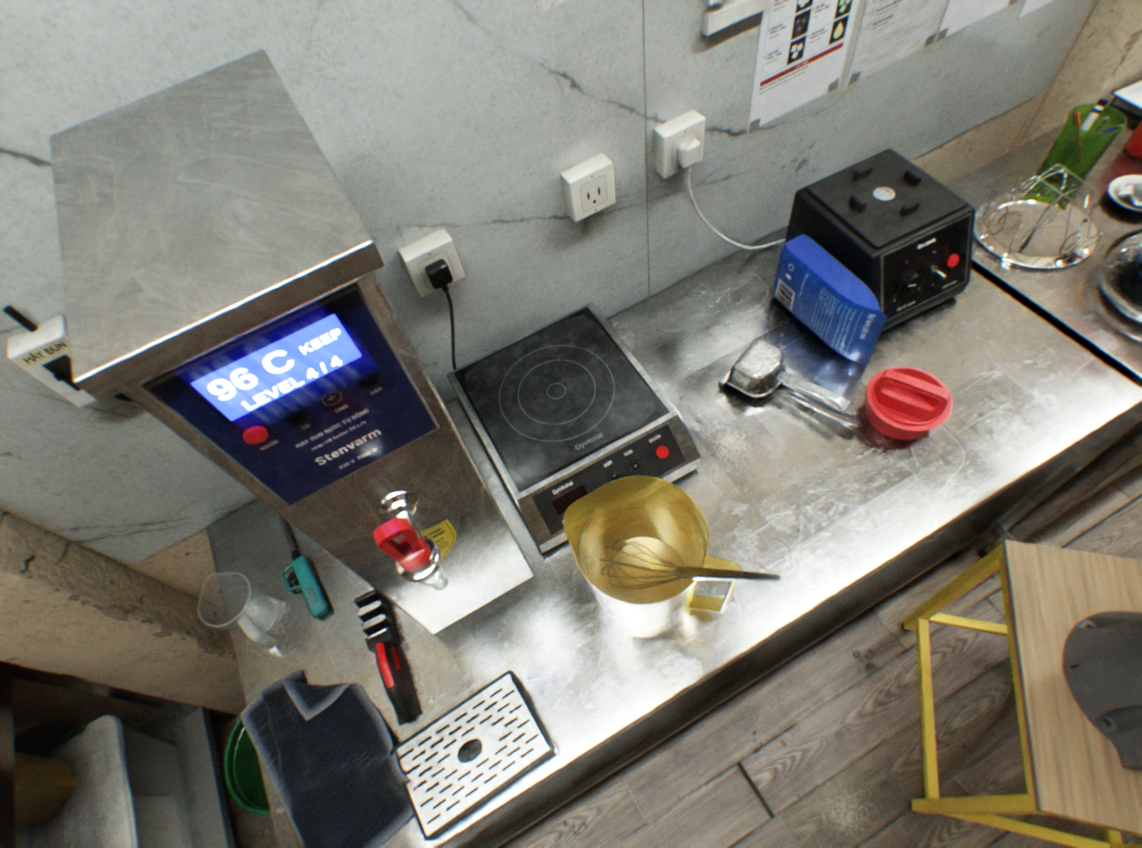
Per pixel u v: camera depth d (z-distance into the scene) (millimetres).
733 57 1051
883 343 1241
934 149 1553
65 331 808
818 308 1204
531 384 1177
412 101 846
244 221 479
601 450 1085
